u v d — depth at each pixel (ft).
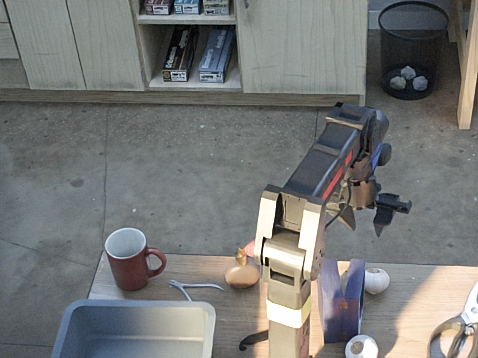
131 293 5.238
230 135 10.197
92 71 10.323
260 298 5.136
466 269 5.193
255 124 10.321
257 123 10.333
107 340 4.964
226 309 5.091
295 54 9.803
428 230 8.803
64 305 8.391
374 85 10.742
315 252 3.635
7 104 10.992
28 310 8.376
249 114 10.477
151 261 5.426
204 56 10.513
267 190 3.647
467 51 9.401
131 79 10.333
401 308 5.005
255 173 9.654
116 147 10.178
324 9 9.362
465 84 9.555
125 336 4.963
